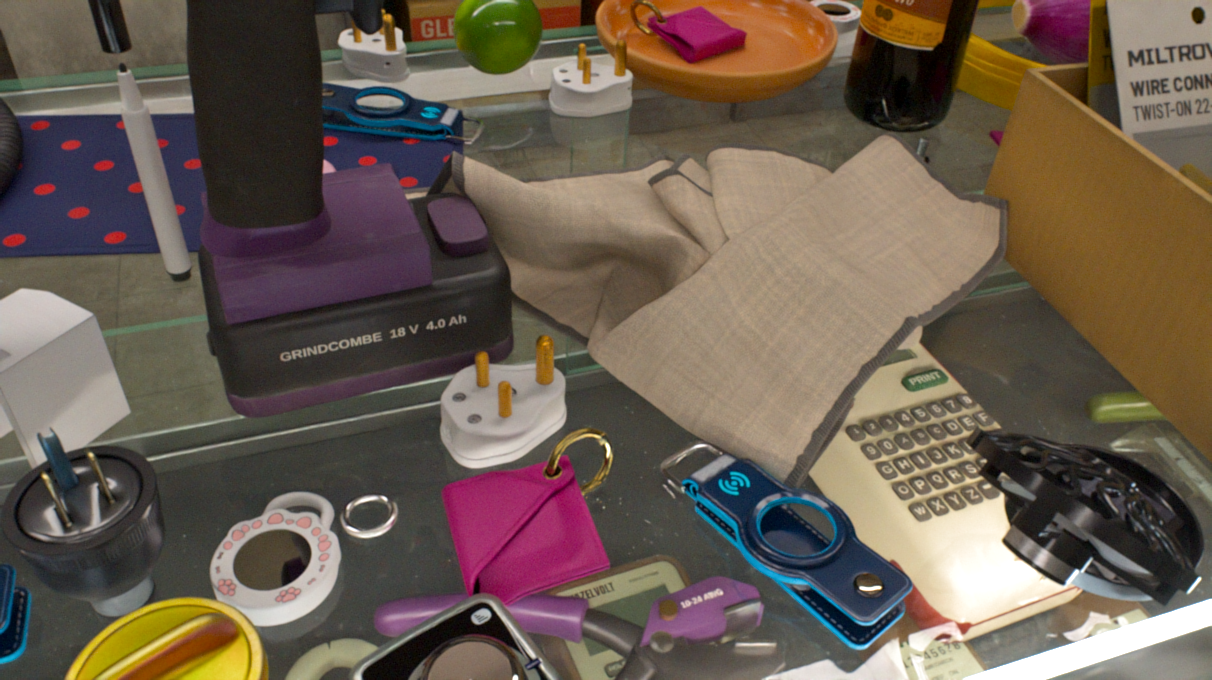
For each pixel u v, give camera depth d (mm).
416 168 545
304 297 369
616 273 466
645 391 397
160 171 425
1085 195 445
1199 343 398
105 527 289
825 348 417
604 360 407
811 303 419
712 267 406
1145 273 419
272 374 380
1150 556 289
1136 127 460
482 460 378
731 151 529
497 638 305
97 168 530
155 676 261
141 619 280
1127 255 427
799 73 608
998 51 634
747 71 641
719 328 405
